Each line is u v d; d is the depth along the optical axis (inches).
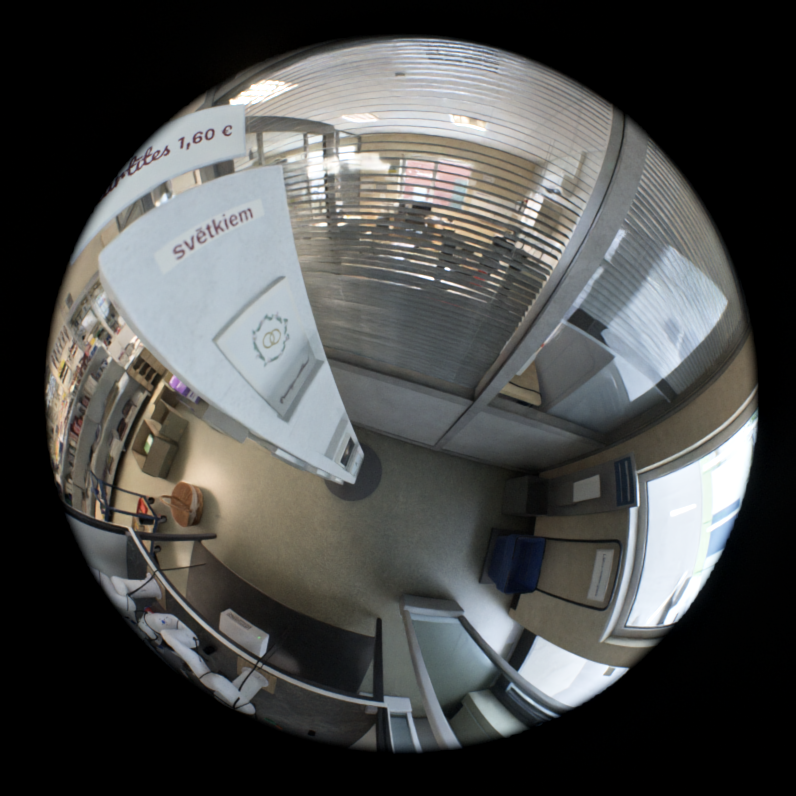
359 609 33.65
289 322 8.62
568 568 25.62
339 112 32.91
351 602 34.66
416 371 32.94
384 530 47.60
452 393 33.26
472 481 57.00
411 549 45.17
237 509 43.15
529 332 18.19
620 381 20.08
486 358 25.67
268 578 33.90
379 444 61.14
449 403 36.26
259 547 38.66
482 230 147.69
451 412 38.88
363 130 67.86
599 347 21.38
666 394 13.91
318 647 19.76
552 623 17.22
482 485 56.42
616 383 20.80
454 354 27.47
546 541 38.29
